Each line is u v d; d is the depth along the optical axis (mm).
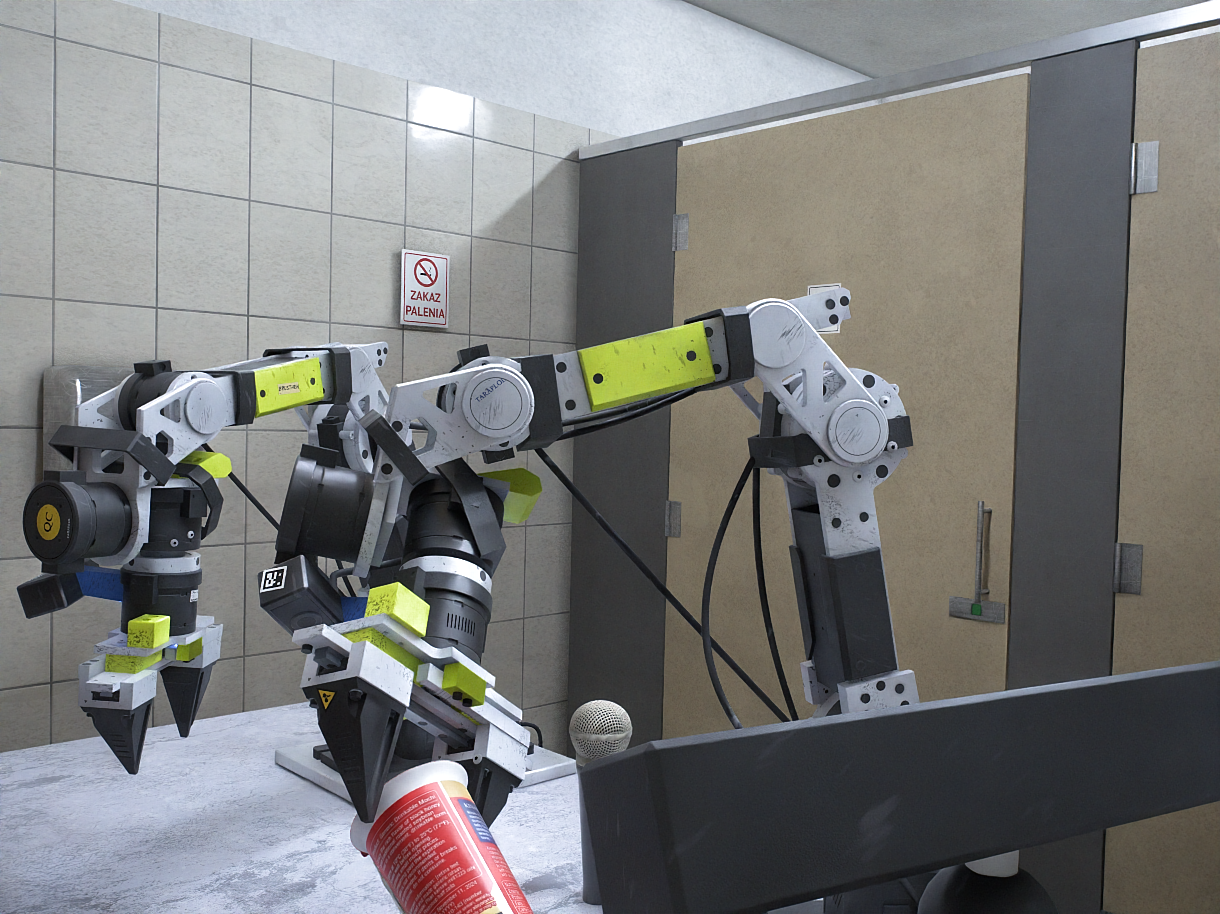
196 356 2380
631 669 2956
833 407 731
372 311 2672
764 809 180
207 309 2392
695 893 169
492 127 2895
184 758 1253
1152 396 2005
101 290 2240
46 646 2197
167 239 2327
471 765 658
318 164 2558
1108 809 215
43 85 2149
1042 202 2147
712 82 3475
